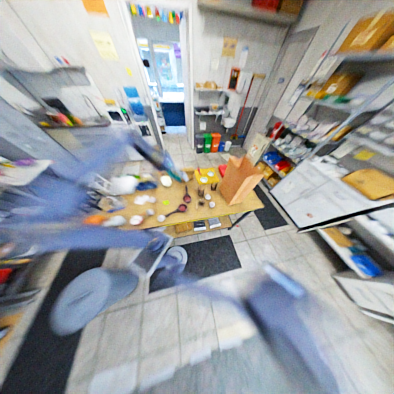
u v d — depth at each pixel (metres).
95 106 1.956
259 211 1.915
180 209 0.823
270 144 2.061
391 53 0.792
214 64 1.823
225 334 1.009
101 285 0.769
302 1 1.367
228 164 0.722
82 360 0.877
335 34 1.224
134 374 0.851
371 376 0.895
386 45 0.825
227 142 3.123
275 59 1.919
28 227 0.133
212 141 2.857
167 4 1.306
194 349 0.945
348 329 1.064
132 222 0.716
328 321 1.094
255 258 1.436
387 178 1.012
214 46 1.661
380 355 0.968
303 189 1.529
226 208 0.859
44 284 1.158
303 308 0.104
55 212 0.151
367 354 0.969
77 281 0.776
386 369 0.920
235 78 2.028
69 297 0.718
